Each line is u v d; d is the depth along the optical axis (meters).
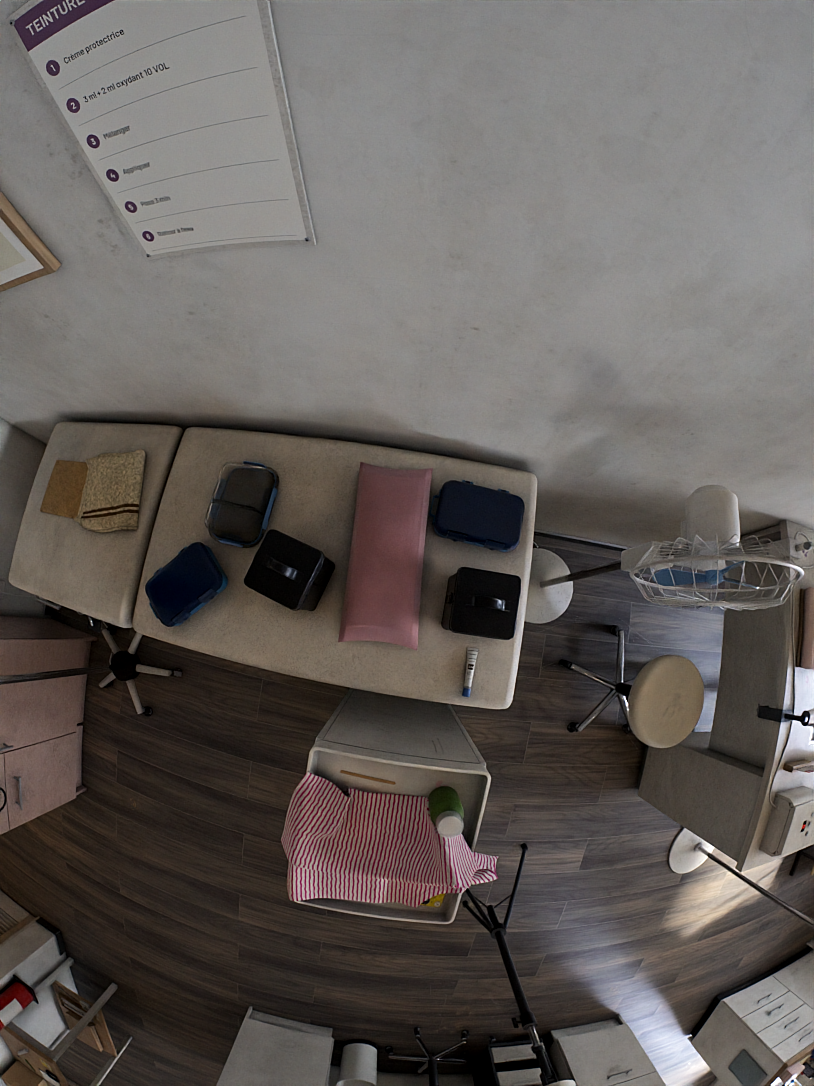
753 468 0.658
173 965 1.091
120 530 0.890
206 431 0.949
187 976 1.078
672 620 1.516
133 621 0.845
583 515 1.254
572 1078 0.601
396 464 0.927
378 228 0.365
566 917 1.214
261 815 1.339
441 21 0.115
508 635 0.691
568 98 0.166
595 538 1.493
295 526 0.894
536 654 1.491
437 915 0.567
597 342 0.484
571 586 1.526
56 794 1.087
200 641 0.836
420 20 0.116
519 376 0.618
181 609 0.793
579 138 0.203
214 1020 0.992
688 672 1.012
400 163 0.273
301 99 0.198
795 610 0.772
